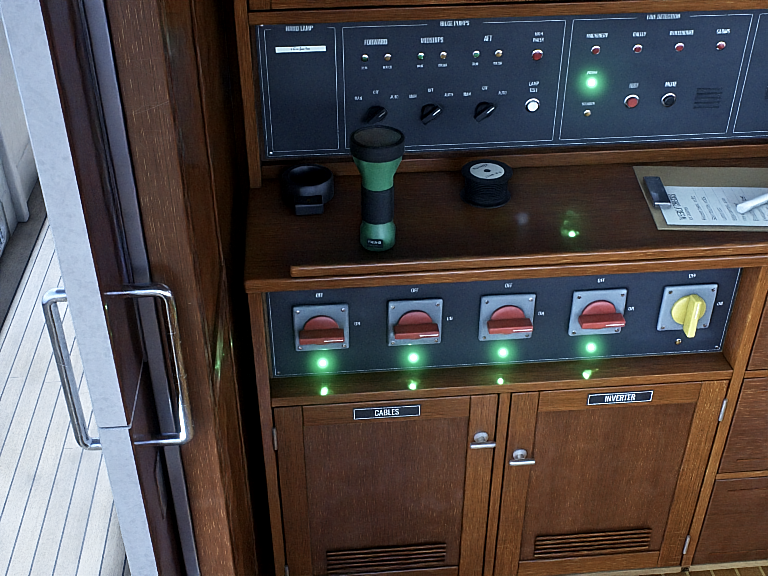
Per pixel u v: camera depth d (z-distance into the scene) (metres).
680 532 1.924
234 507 1.414
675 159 1.792
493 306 1.606
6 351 2.768
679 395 1.708
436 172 1.760
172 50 0.989
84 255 0.891
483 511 1.835
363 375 1.676
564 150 1.772
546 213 1.633
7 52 3.383
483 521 1.852
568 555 1.942
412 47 1.637
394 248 1.540
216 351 1.220
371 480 1.768
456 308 1.614
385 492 1.790
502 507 1.834
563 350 1.688
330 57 1.634
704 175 1.739
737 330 1.662
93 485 2.328
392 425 1.694
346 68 1.648
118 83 0.913
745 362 1.676
